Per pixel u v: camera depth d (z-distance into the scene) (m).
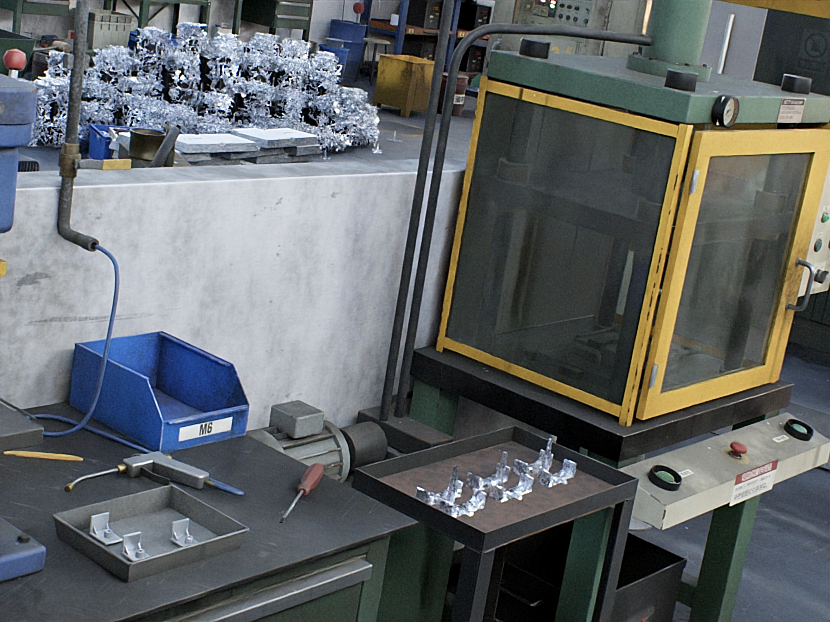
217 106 9.793
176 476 2.328
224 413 2.513
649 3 8.633
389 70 13.099
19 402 2.557
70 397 2.586
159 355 2.719
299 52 10.735
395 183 3.158
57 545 2.055
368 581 2.326
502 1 8.008
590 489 2.843
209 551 2.082
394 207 3.179
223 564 2.076
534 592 3.375
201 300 2.819
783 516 4.824
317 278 3.056
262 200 2.865
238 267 2.869
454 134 12.437
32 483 2.245
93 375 2.534
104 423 2.527
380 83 13.188
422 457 2.819
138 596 1.946
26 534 1.988
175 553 2.025
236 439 2.556
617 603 3.388
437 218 3.306
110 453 2.407
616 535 2.852
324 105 10.584
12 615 1.848
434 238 3.320
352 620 2.324
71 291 2.572
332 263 3.078
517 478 2.839
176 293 2.764
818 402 6.199
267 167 2.968
